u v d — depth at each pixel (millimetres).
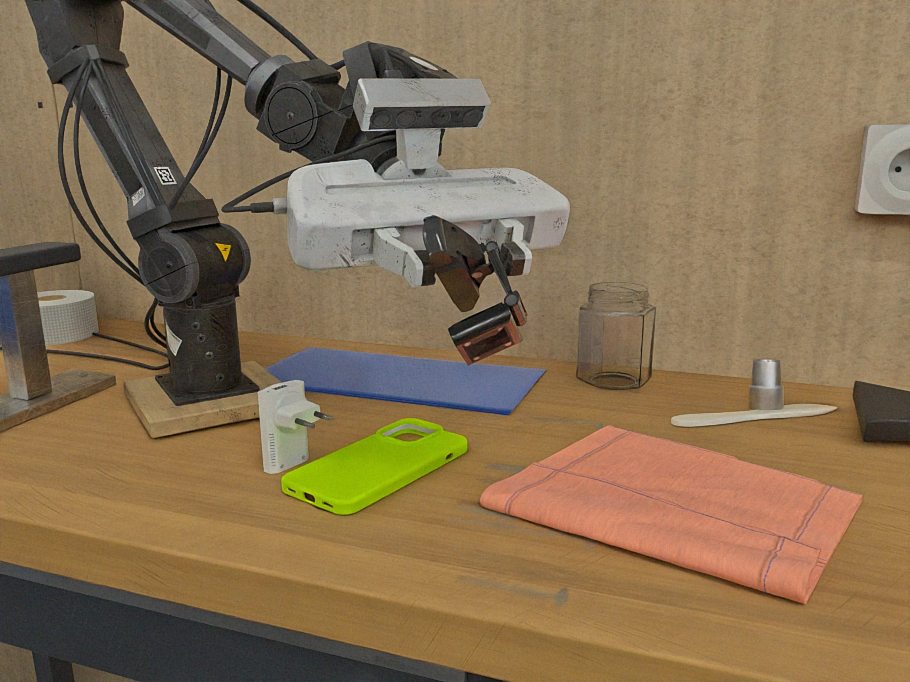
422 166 551
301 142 617
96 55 686
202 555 497
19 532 548
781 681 382
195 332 710
